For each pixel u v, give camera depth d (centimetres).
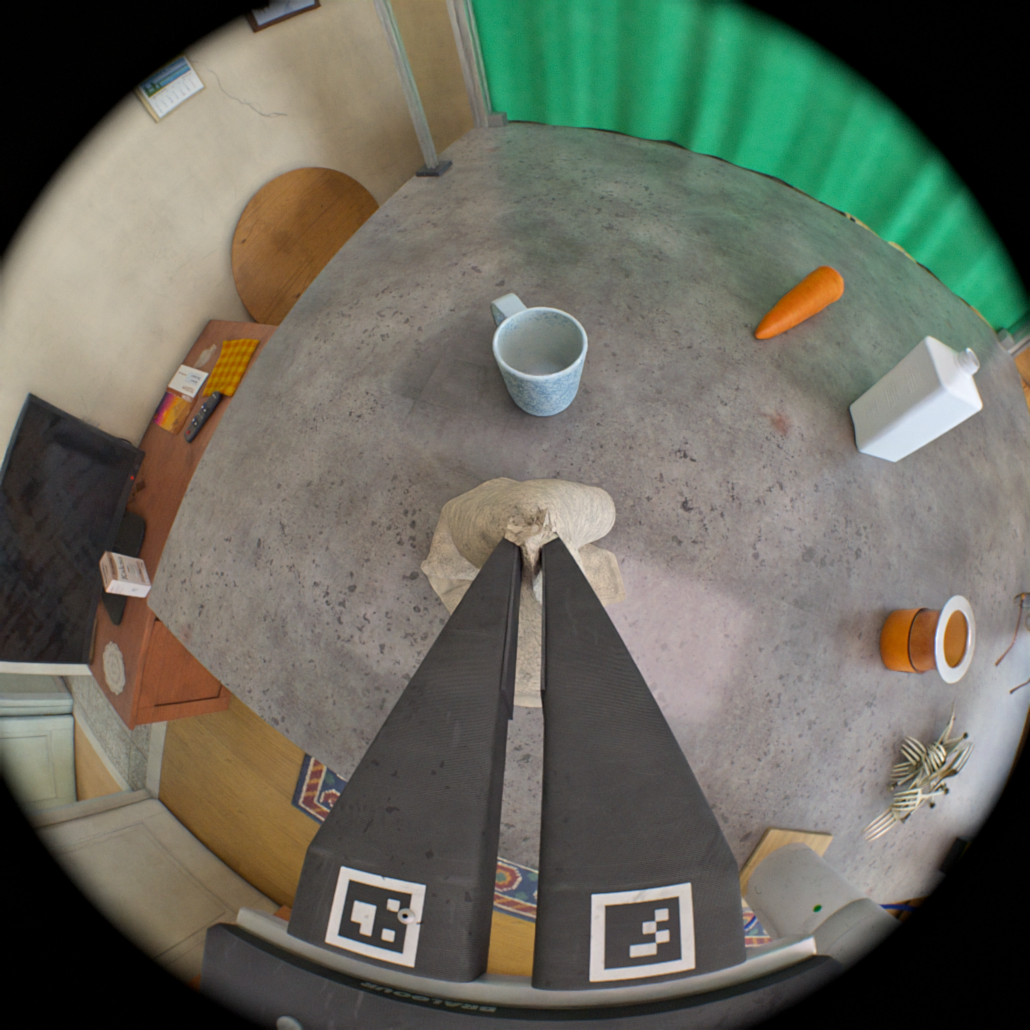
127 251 59.7
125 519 84.1
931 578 32.0
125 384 80.4
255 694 39.8
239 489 46.9
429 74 102.1
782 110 35.9
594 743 7.5
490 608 11.5
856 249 46.1
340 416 47.2
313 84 74.4
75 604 64.5
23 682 103.4
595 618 10.6
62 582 59.5
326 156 105.4
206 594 43.9
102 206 43.2
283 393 49.8
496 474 42.6
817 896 16.6
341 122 98.8
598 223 51.3
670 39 31.8
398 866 5.4
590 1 28.2
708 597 36.8
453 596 39.0
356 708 38.2
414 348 48.4
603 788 6.6
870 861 23.0
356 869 5.3
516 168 58.4
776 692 33.1
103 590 80.1
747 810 30.0
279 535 44.3
